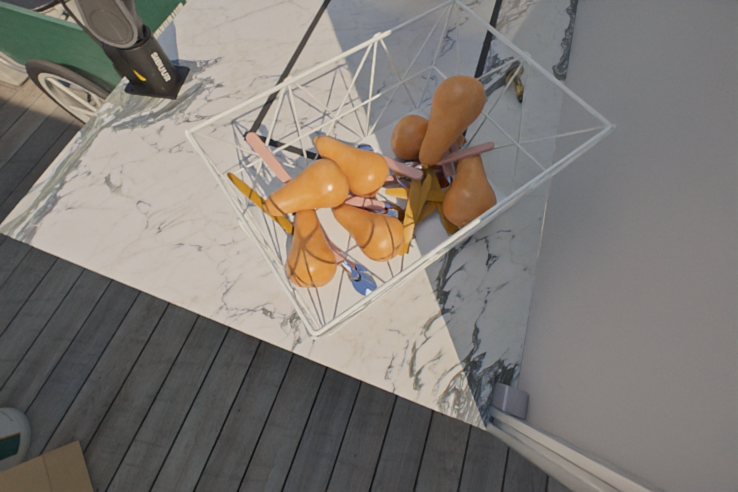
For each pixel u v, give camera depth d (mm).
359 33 547
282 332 366
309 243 338
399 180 411
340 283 381
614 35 405
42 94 1468
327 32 548
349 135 468
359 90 500
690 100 252
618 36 394
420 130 384
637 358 220
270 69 517
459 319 371
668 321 207
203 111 485
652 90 299
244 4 575
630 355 226
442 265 395
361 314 373
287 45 537
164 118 480
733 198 195
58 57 941
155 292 383
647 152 278
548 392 294
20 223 417
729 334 172
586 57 461
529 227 414
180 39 543
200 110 486
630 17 382
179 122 477
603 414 230
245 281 388
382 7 572
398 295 382
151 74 459
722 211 198
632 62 346
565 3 575
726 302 179
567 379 277
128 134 469
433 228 407
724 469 155
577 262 319
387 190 384
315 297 375
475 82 328
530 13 566
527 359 344
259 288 385
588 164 361
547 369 307
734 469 151
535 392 312
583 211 339
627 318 239
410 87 502
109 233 412
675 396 188
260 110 486
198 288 385
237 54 529
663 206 242
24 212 423
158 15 887
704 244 202
